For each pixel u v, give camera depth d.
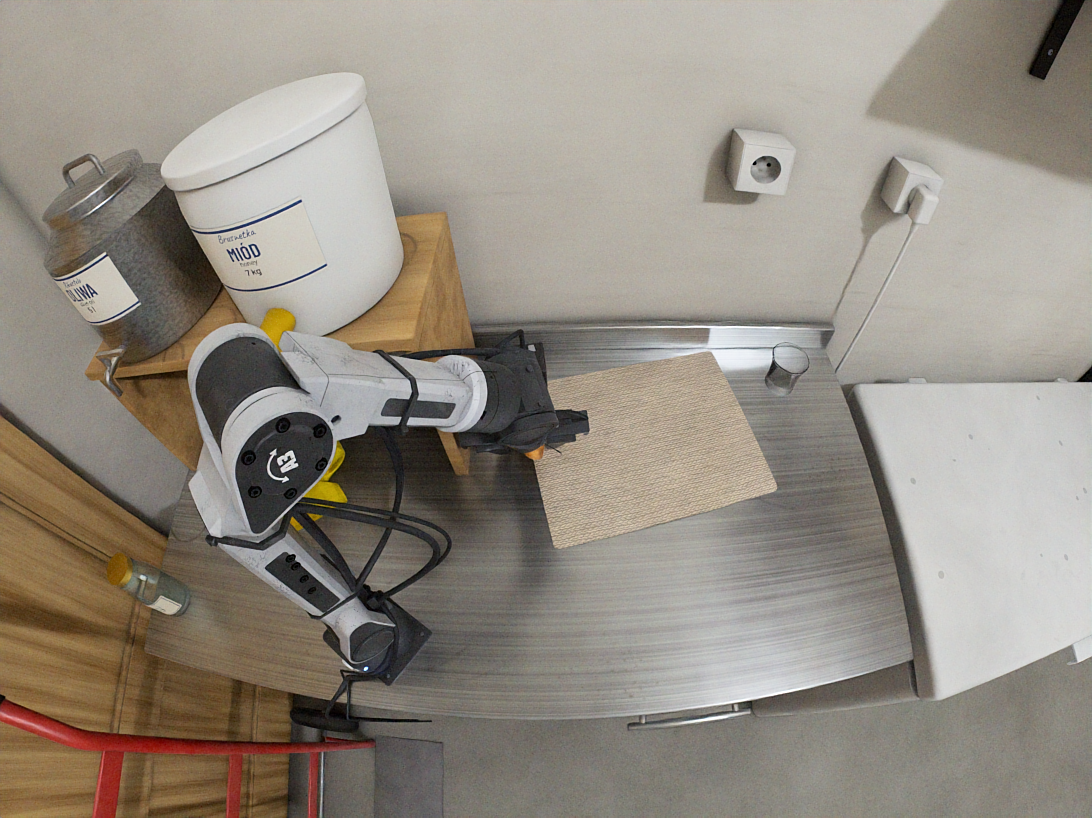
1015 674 1.031
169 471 0.871
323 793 0.946
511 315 0.742
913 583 0.546
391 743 1.124
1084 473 0.590
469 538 0.611
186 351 0.440
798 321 0.744
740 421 0.690
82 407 0.617
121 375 0.447
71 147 0.394
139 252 0.359
